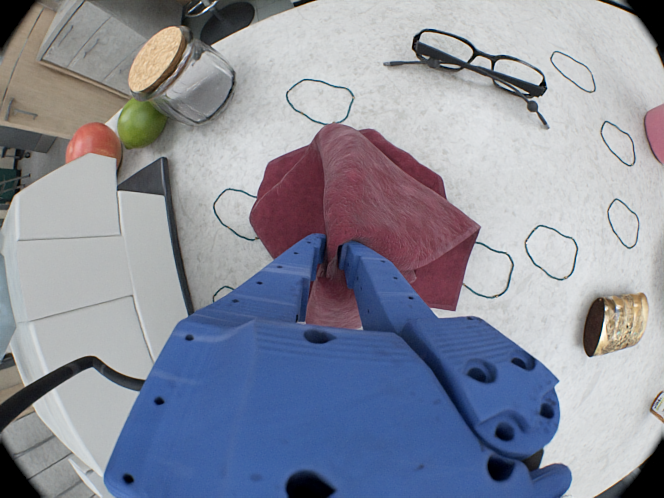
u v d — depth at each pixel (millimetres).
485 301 187
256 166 221
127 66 991
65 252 114
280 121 214
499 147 177
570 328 168
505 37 163
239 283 230
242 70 220
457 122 183
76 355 104
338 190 103
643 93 117
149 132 215
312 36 203
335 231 92
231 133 225
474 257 187
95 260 139
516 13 155
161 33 140
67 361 96
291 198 197
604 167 151
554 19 143
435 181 180
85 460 81
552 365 172
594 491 137
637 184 138
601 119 146
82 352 110
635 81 119
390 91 193
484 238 185
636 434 125
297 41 207
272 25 211
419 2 178
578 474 153
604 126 146
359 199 104
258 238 221
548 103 161
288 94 211
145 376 155
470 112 180
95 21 582
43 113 686
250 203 224
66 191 118
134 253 178
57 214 110
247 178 223
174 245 229
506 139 175
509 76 148
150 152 250
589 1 116
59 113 797
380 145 187
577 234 164
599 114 146
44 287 94
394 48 189
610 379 152
